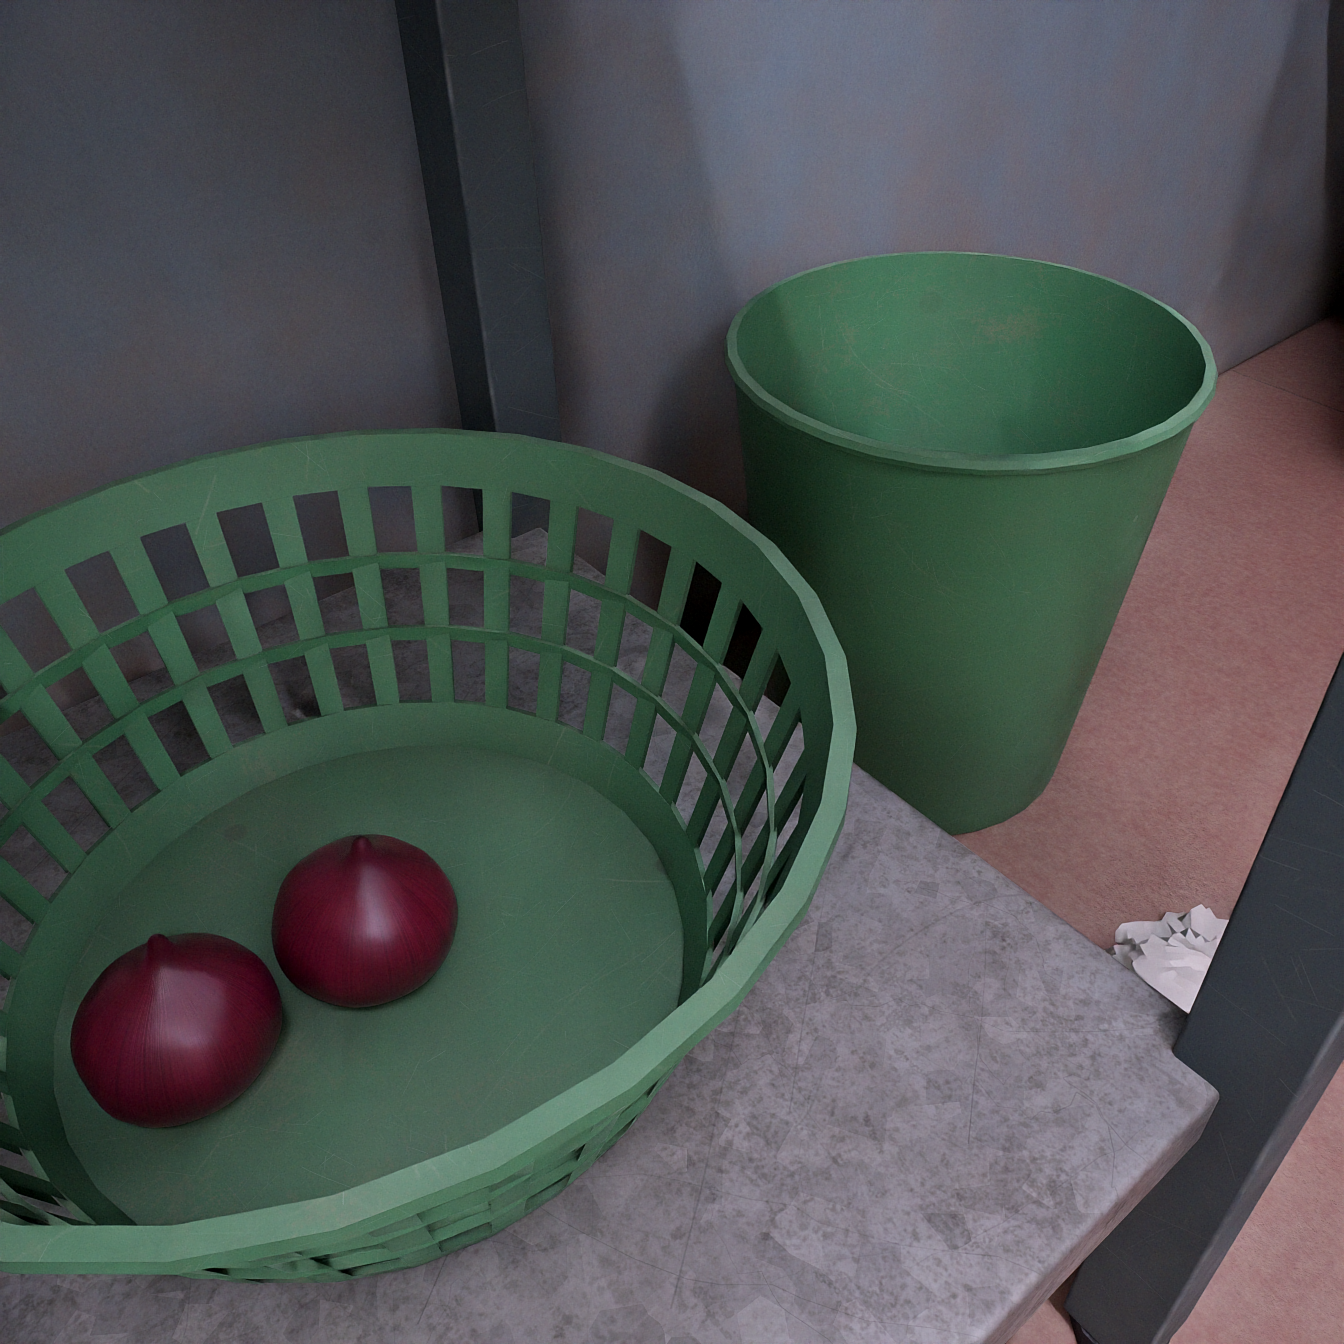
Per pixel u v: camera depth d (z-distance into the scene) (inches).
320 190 19.91
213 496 16.79
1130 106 32.98
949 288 27.27
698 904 15.62
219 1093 13.28
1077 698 26.03
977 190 30.61
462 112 18.41
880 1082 14.24
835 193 27.48
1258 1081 13.45
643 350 26.14
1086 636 24.04
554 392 22.24
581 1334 12.16
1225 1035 13.56
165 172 18.25
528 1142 8.80
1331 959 11.90
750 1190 13.27
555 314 24.18
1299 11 36.03
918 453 20.12
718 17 23.16
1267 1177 15.41
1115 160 33.78
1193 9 32.63
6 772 15.31
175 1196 13.21
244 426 21.12
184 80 17.79
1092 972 15.35
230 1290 12.57
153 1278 12.68
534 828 17.30
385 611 17.98
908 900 16.32
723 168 25.06
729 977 9.85
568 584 17.22
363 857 14.21
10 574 15.35
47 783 15.79
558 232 23.27
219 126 18.42
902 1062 14.44
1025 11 28.49
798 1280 12.51
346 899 14.15
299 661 20.62
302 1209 8.43
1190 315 41.01
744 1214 13.06
